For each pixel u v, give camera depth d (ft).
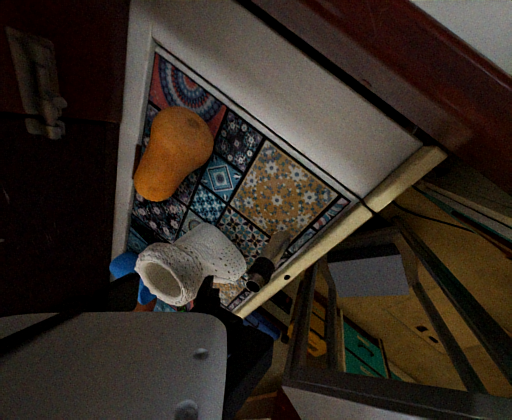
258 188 0.665
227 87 0.552
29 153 0.576
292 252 0.736
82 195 0.817
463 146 0.327
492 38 0.281
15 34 0.416
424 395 1.046
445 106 0.262
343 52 0.319
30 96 0.496
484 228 1.161
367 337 4.232
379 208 0.504
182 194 0.813
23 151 0.562
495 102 0.238
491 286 2.969
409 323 3.823
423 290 2.770
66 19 0.464
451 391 1.019
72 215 0.842
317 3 0.259
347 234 0.571
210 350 0.200
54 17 0.448
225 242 0.789
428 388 1.065
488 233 1.120
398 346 4.196
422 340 3.896
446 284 1.592
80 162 0.718
